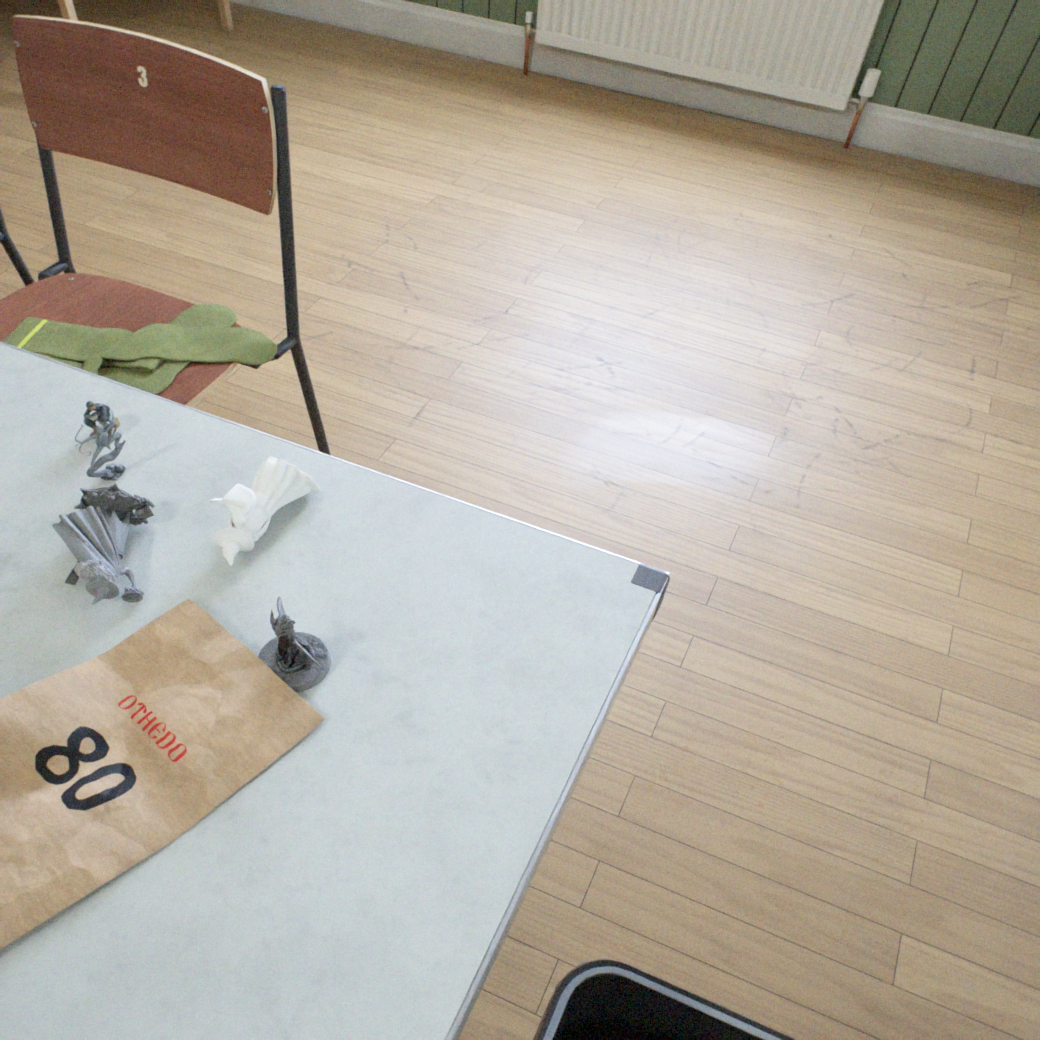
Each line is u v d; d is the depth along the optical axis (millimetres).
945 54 2654
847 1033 1147
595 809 1329
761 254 2424
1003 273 2437
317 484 752
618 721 1431
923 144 2841
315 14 3330
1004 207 2696
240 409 1873
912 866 1301
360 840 551
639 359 2075
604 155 2761
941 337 2213
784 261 2408
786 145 2889
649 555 1672
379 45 3235
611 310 2202
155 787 564
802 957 1206
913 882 1285
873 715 1469
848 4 2581
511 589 690
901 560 1704
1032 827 1353
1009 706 1497
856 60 2679
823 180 2740
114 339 1305
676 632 1557
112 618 649
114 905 517
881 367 2114
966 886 1286
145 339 1293
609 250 2389
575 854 1281
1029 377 2124
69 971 492
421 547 713
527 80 3108
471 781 582
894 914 1253
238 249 2280
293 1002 489
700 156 2798
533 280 2269
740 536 1719
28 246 2230
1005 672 1543
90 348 1288
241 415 1861
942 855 1315
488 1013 1136
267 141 1163
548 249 2373
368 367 1993
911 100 2777
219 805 560
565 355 2068
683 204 2584
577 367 2041
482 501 1739
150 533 705
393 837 554
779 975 1189
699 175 2711
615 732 1418
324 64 3091
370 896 529
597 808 1330
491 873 543
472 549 715
